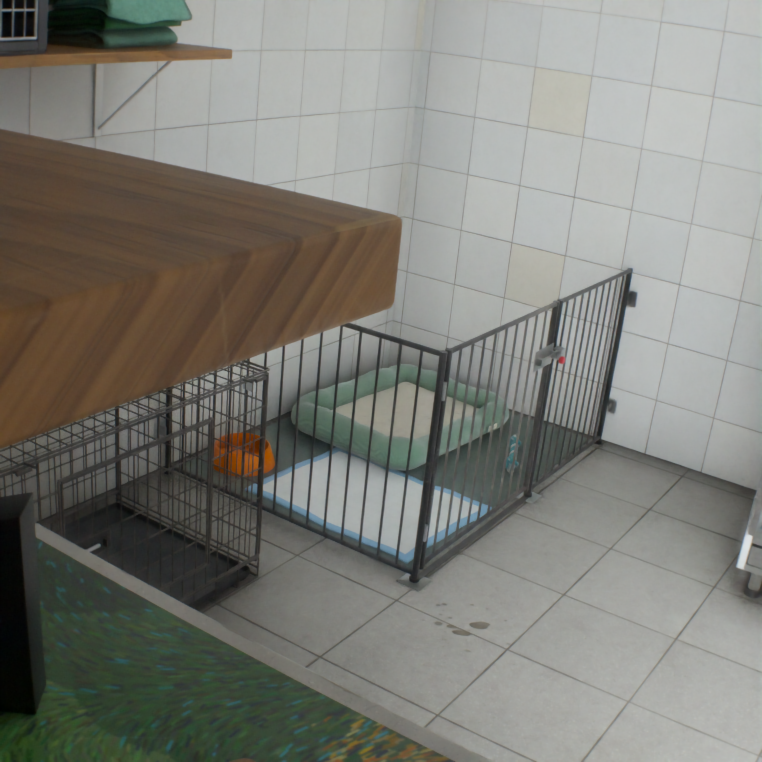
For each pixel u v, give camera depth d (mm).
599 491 3149
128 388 171
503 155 3437
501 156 3443
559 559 2749
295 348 3417
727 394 3213
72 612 837
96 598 860
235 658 804
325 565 2622
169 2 2171
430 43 3475
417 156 3628
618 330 3330
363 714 756
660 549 2841
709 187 3069
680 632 2462
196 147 2757
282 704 757
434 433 2423
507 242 3519
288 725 736
